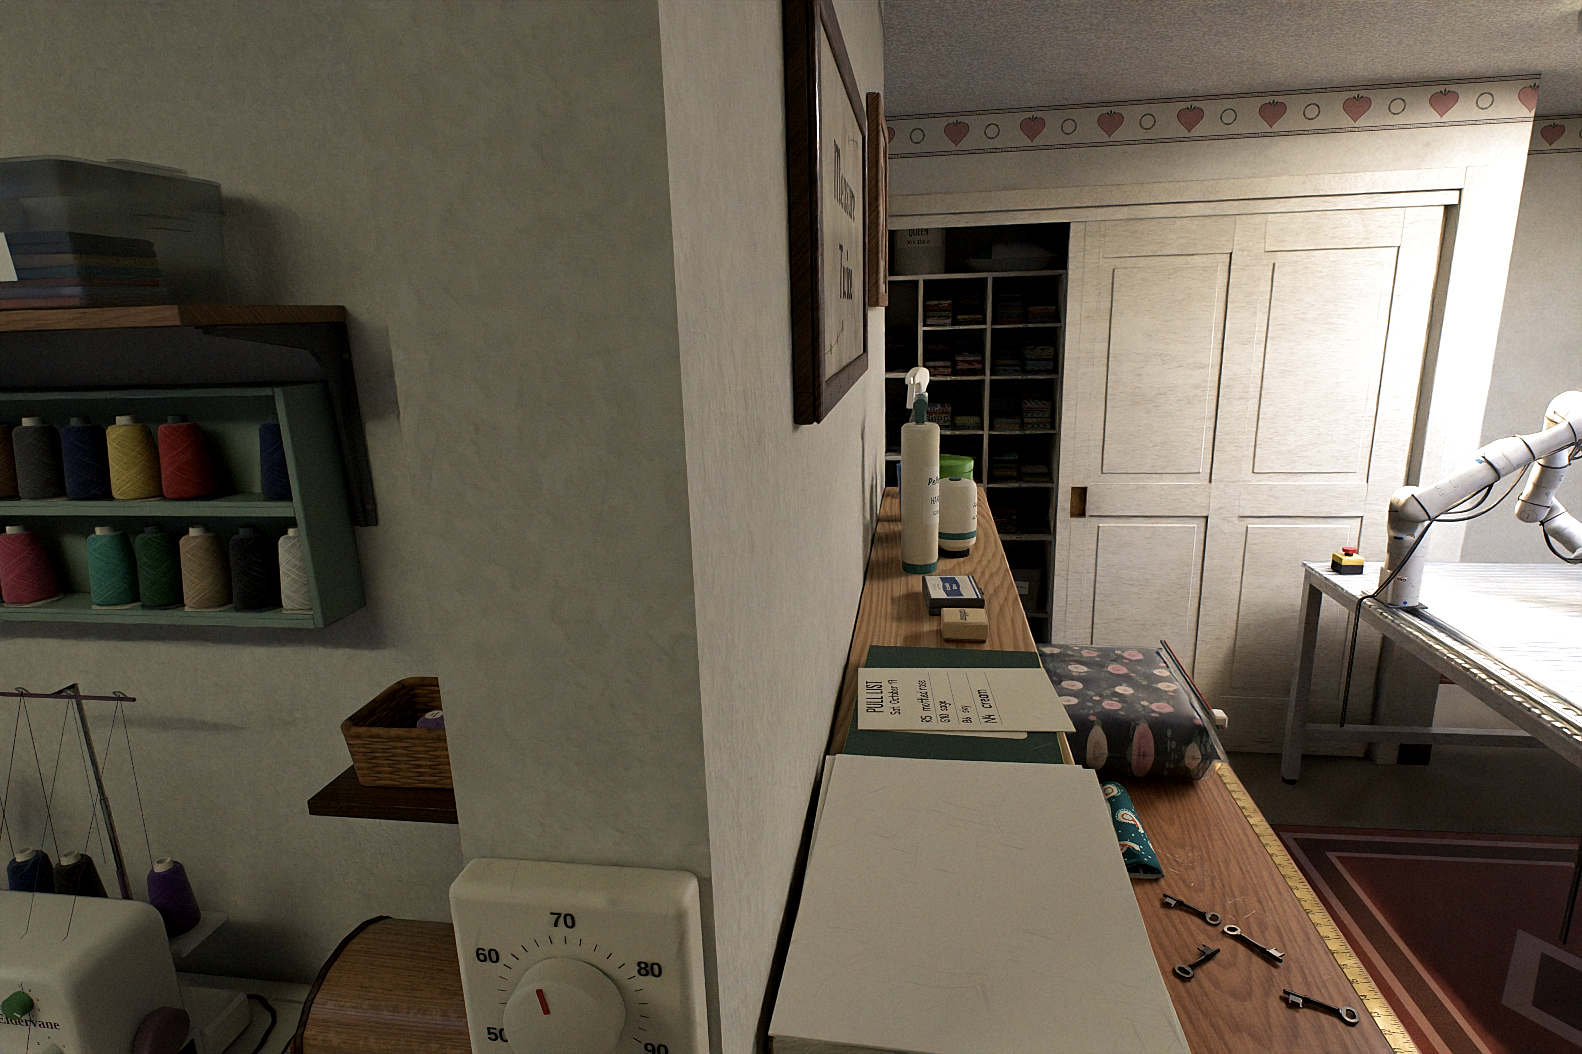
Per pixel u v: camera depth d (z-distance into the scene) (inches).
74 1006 37.67
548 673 12.25
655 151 10.28
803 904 19.48
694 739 12.17
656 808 12.55
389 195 10.88
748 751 15.35
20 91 40.24
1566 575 107.34
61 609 43.10
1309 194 110.18
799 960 17.80
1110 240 115.80
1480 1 78.00
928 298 142.41
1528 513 95.24
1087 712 59.65
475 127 10.52
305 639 45.42
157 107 39.45
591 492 11.48
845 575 34.90
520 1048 12.13
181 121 39.45
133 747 48.94
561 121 10.35
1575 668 81.13
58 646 47.95
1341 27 84.32
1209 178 111.89
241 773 48.26
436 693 42.98
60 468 42.84
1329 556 121.83
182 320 31.52
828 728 28.78
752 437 15.53
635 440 11.21
